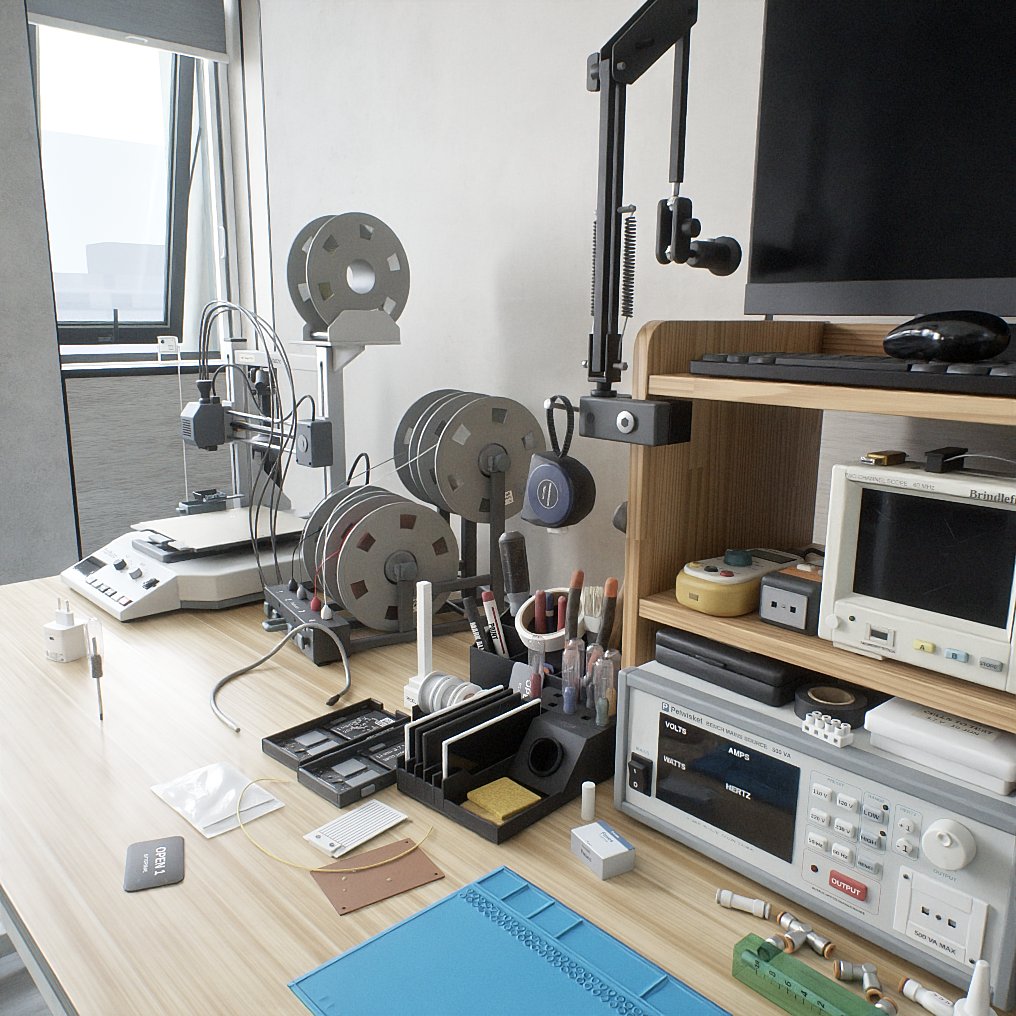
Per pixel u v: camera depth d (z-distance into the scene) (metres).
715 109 1.203
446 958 0.693
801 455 1.061
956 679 0.696
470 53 1.529
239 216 3.035
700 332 0.886
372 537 1.318
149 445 2.873
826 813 0.718
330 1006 0.644
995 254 0.806
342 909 0.750
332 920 0.738
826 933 0.728
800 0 0.903
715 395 0.790
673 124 0.885
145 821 0.880
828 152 0.905
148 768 0.982
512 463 1.414
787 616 0.792
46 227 2.571
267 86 2.017
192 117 3.088
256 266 2.998
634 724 0.859
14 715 1.107
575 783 0.920
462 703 0.980
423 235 1.688
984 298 0.817
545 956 0.695
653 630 0.914
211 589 1.467
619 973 0.679
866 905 0.704
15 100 2.465
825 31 0.889
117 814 0.891
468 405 1.354
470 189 1.576
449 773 0.897
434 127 1.623
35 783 0.949
